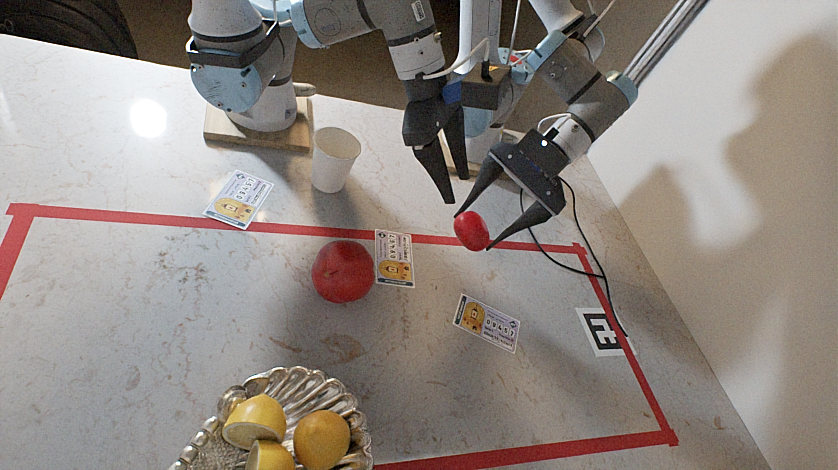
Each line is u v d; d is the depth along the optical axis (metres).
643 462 0.668
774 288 0.755
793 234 0.735
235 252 0.646
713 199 0.859
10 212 0.572
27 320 0.506
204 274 0.610
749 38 0.819
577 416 0.677
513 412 0.644
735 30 0.843
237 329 0.579
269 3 0.665
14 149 0.627
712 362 0.841
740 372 0.796
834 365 0.677
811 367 0.703
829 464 0.676
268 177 0.754
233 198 0.703
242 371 0.550
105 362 0.506
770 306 0.759
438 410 0.606
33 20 1.236
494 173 0.698
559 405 0.678
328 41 0.559
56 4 1.250
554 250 0.896
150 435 0.479
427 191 0.872
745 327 0.792
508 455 0.602
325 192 0.778
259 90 0.615
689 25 0.930
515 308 0.766
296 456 0.477
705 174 0.876
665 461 0.683
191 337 0.554
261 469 0.426
